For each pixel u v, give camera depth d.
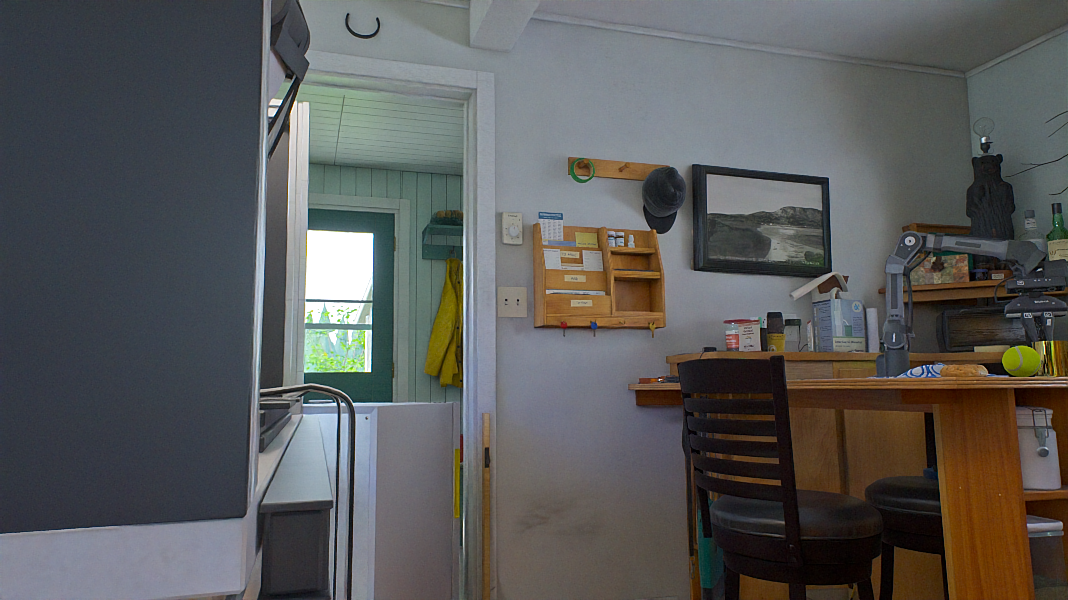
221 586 0.263
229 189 0.273
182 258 0.266
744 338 2.828
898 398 1.650
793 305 3.150
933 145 3.479
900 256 2.178
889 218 3.355
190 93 0.273
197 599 0.269
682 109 3.099
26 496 0.245
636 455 2.858
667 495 2.877
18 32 0.260
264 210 0.310
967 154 3.533
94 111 0.264
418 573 1.997
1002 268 3.138
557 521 2.734
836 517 1.648
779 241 3.109
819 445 2.692
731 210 3.056
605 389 2.851
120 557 0.255
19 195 0.254
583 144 2.944
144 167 0.266
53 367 0.251
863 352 3.070
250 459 0.273
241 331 0.268
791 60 3.294
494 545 2.638
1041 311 1.972
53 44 0.263
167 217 0.266
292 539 0.322
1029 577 1.529
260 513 0.337
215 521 0.265
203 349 0.264
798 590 1.654
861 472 2.709
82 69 0.264
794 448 2.660
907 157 3.425
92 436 0.252
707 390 1.762
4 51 0.258
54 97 0.261
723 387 1.713
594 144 2.959
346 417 1.886
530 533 2.698
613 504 2.806
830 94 3.337
